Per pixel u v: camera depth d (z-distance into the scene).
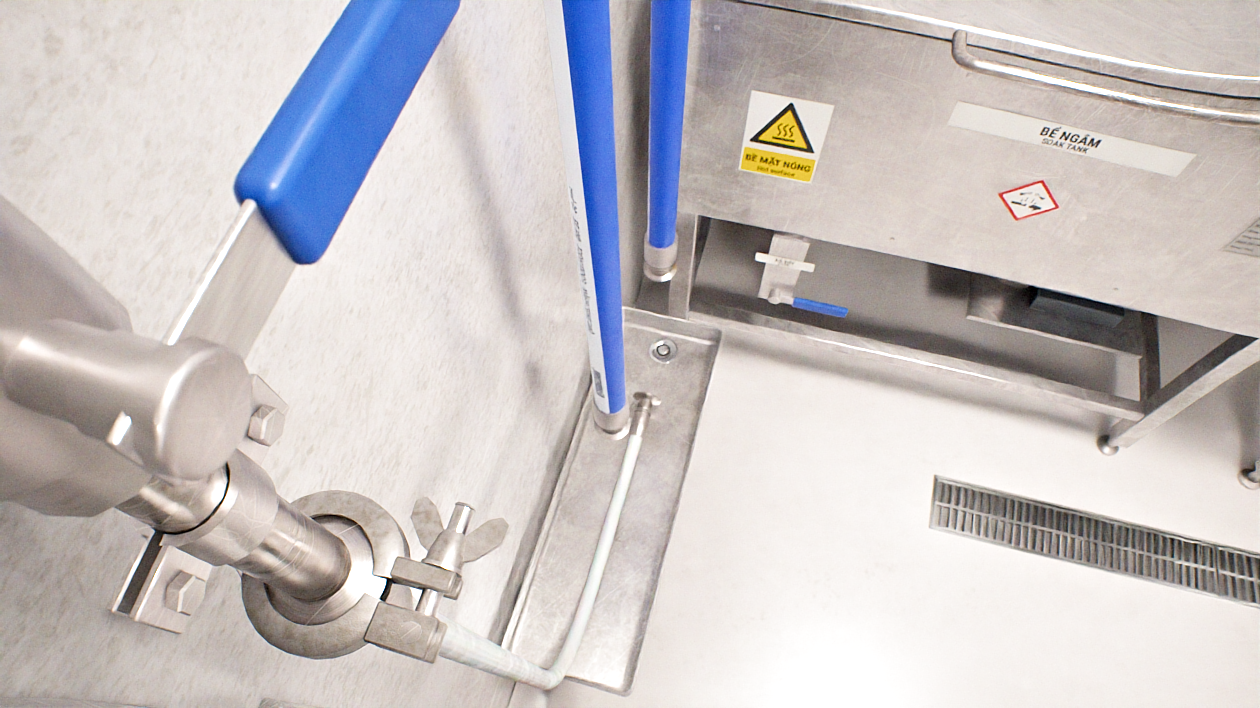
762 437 1.612
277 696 0.492
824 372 1.676
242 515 0.196
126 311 0.146
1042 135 0.924
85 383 0.108
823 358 1.691
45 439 0.123
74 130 0.252
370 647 0.633
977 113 0.926
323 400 0.466
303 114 0.126
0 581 0.264
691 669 1.412
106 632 0.322
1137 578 1.457
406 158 0.498
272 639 0.268
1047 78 0.796
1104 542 1.494
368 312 0.496
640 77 1.155
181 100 0.297
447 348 0.645
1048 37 0.818
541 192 0.802
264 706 0.468
